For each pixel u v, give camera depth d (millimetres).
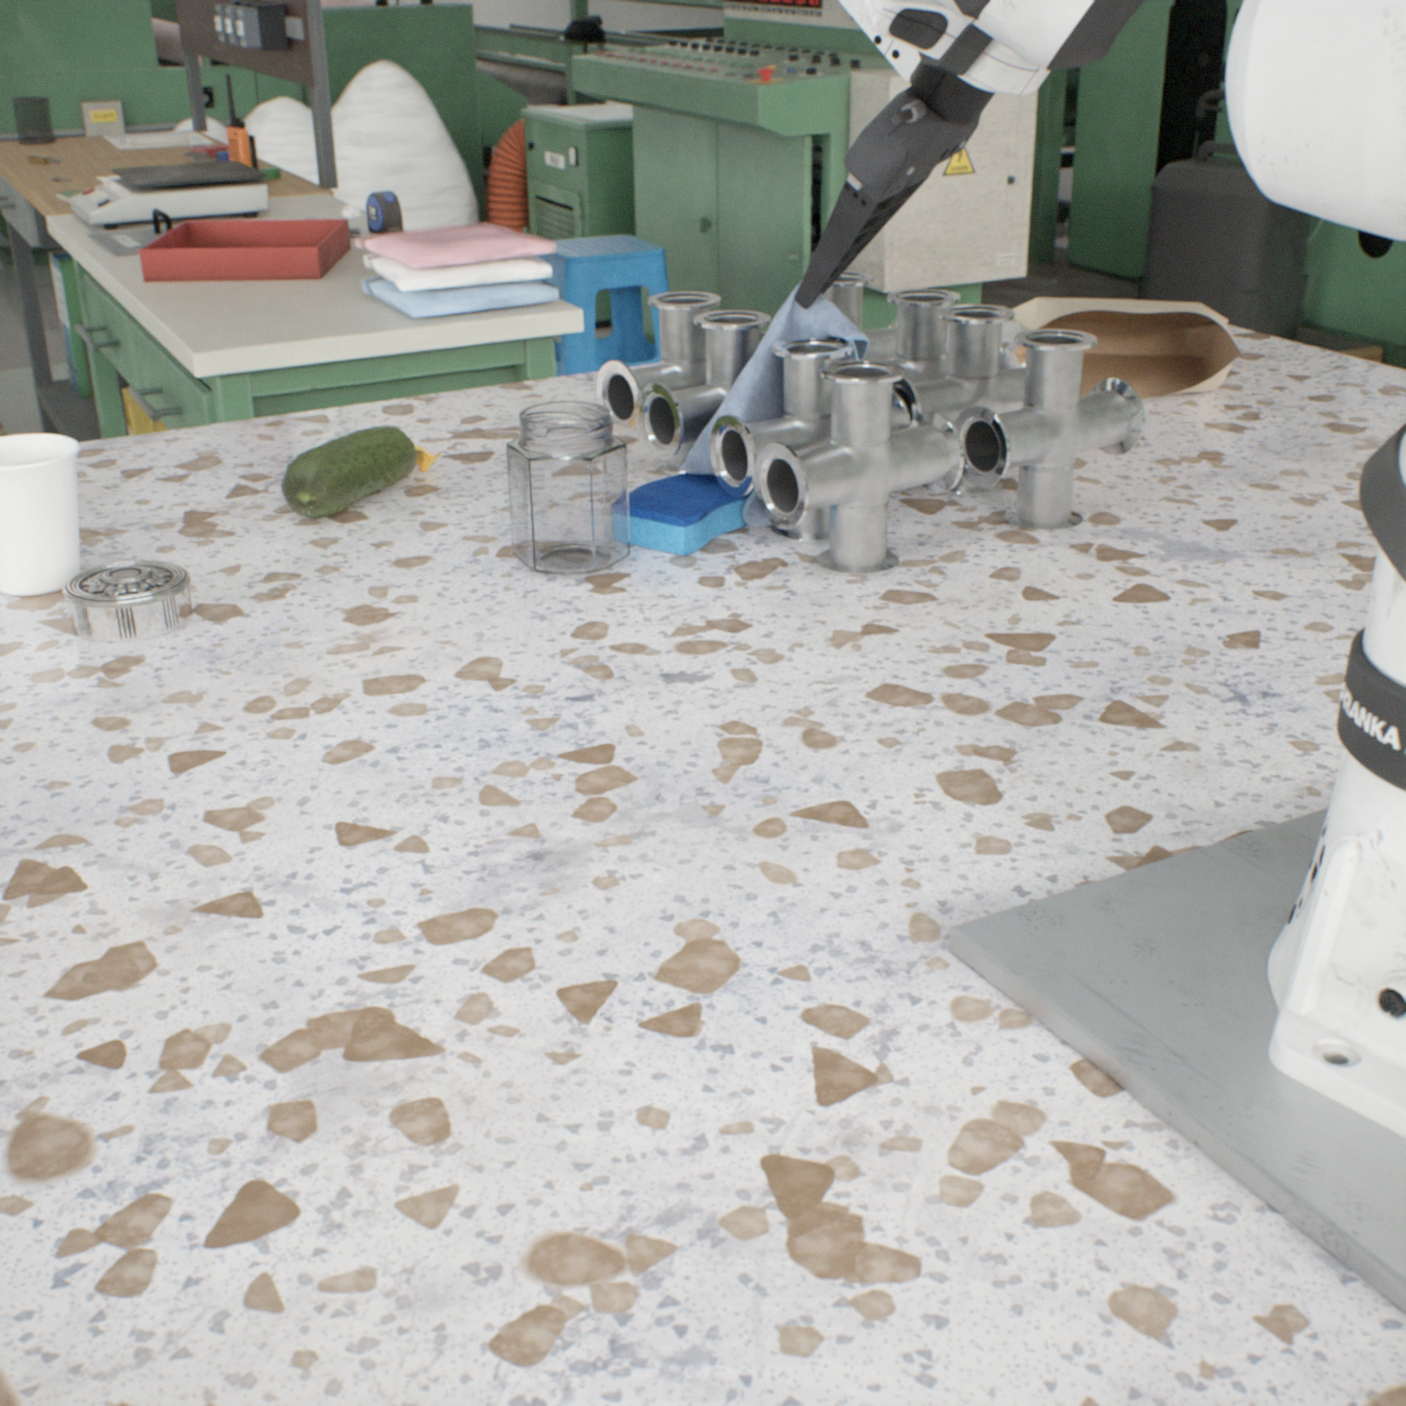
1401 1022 615
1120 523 1233
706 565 1165
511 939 743
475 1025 685
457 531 1235
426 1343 533
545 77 7432
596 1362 525
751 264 4702
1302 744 905
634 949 734
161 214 2752
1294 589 1110
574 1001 700
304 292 2389
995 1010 690
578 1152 614
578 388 1603
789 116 4216
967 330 1251
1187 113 6206
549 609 1094
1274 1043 635
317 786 876
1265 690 968
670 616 1081
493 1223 581
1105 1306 543
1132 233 6114
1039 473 1207
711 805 852
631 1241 573
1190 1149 612
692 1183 598
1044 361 1176
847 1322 539
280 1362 527
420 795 865
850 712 948
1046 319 1584
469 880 788
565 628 1065
